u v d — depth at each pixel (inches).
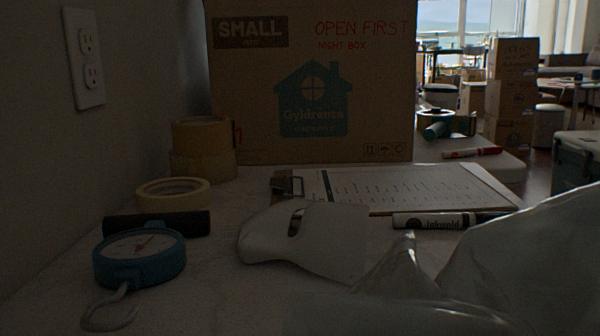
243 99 38.22
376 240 20.51
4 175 16.70
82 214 21.94
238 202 25.87
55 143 19.85
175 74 35.73
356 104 38.21
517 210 23.43
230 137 29.37
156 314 15.36
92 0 23.18
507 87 153.06
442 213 21.50
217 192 27.70
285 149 39.27
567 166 105.60
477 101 227.34
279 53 37.23
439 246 19.74
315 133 38.89
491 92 160.13
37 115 18.65
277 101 38.25
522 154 158.70
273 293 16.43
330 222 18.01
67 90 20.83
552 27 365.35
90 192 22.71
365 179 28.81
